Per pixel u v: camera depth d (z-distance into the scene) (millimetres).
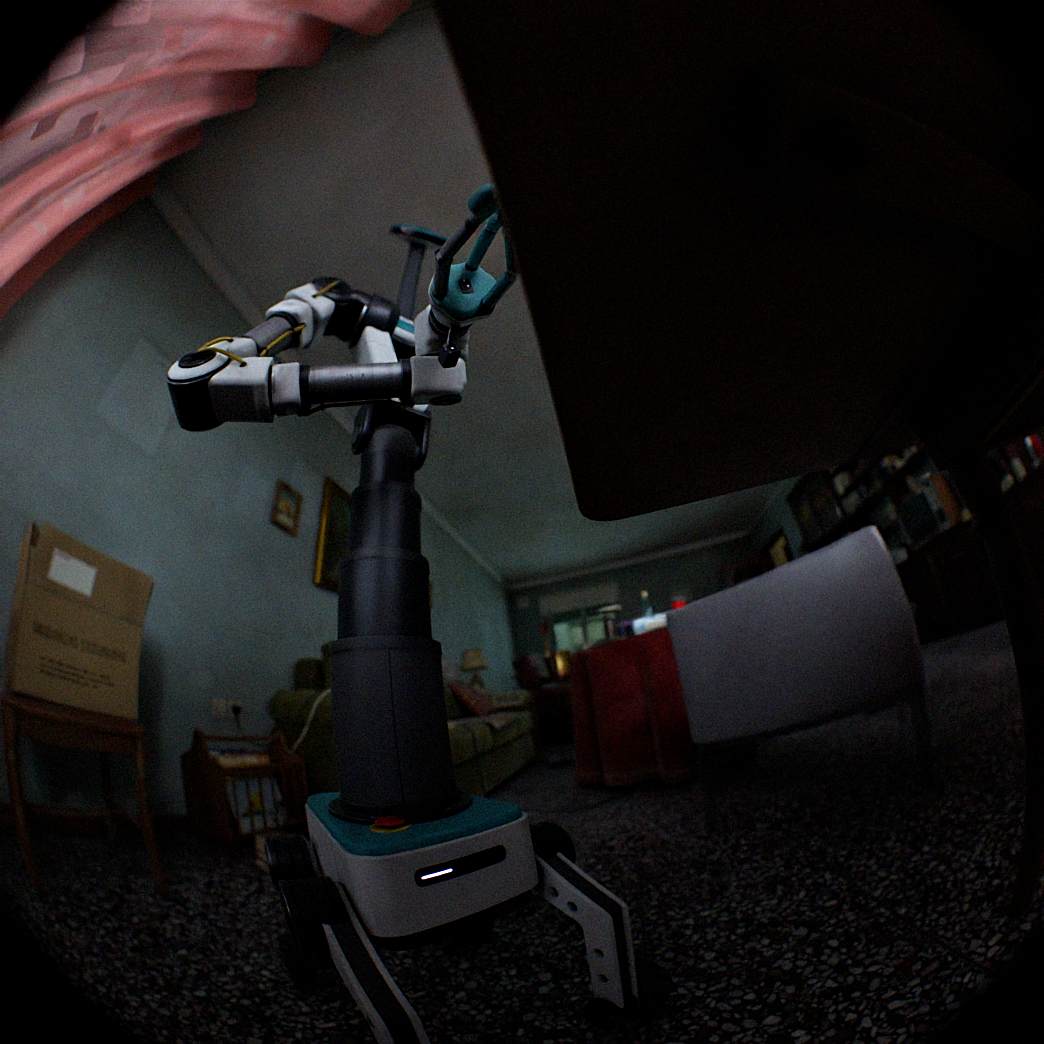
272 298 1626
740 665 897
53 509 543
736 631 933
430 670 456
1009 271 94
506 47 66
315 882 218
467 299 379
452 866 274
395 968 313
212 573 1268
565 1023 188
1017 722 307
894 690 573
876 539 702
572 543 5520
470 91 82
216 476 1382
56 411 545
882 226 122
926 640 1823
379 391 463
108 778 429
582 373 235
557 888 317
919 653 549
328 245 1468
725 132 97
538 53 69
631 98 87
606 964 227
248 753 952
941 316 174
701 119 93
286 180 1074
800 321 201
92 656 420
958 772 363
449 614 3919
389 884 228
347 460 2619
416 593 502
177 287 1080
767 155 93
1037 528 767
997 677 593
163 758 731
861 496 2822
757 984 170
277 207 1180
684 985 225
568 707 3555
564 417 271
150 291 920
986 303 140
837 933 192
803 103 60
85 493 686
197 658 1068
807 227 136
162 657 902
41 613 306
